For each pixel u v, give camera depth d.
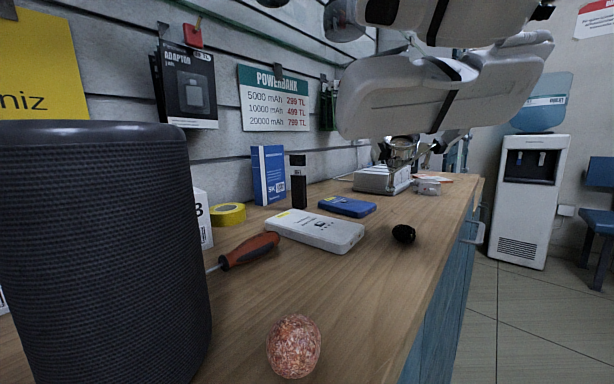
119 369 0.086
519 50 0.201
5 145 0.067
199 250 0.119
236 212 0.350
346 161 0.768
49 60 0.246
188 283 0.106
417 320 0.172
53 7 0.253
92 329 0.080
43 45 0.241
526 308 1.233
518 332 1.089
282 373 0.114
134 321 0.087
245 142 0.453
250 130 0.453
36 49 0.238
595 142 1.496
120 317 0.084
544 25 1.556
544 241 1.492
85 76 0.271
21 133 0.065
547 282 1.438
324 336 0.149
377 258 0.241
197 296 0.113
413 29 0.176
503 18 0.145
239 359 0.135
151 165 0.087
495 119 0.241
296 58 0.536
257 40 0.449
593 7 1.408
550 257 1.714
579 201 1.589
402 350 0.145
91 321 0.080
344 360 0.132
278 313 0.170
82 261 0.076
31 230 0.070
